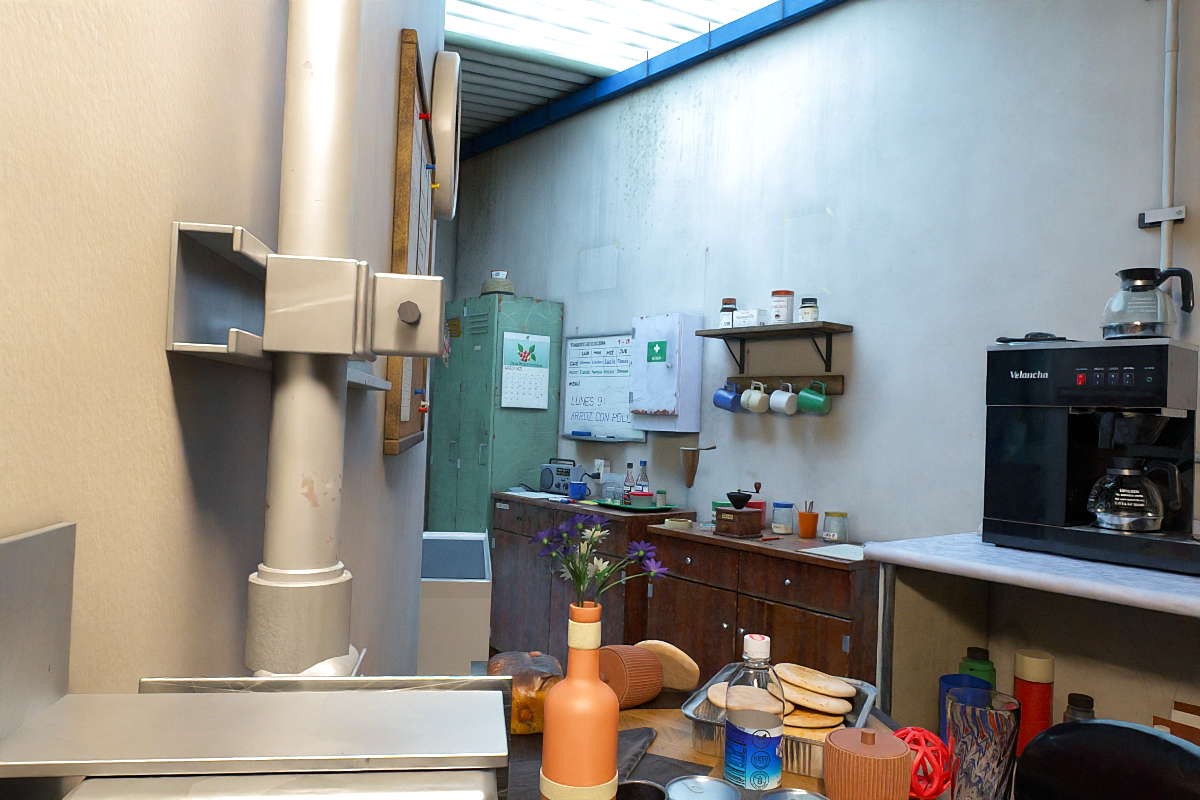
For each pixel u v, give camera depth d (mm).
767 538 2945
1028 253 2578
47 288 188
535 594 3830
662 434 3803
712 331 3342
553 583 3727
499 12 3392
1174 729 2001
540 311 4332
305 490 301
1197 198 2241
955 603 2491
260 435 380
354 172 315
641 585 3409
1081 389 2120
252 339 280
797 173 3276
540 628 3789
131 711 189
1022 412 2232
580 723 805
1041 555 2151
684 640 3079
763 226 3397
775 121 3373
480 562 2811
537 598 3817
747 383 3402
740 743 1018
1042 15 2576
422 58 1204
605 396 4110
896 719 2297
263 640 295
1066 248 2493
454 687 218
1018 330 2591
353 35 311
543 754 831
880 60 3010
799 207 3261
